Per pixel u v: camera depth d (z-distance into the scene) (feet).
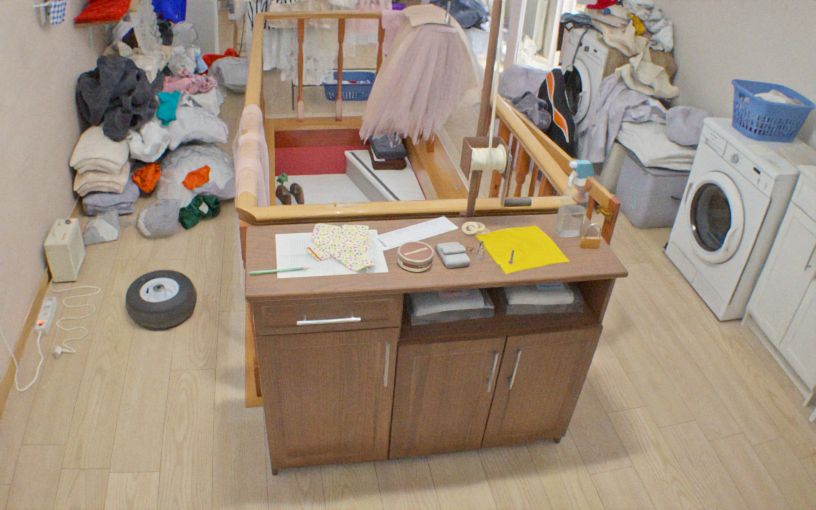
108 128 10.794
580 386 6.811
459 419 6.724
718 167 9.405
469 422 6.806
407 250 5.716
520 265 5.850
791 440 7.510
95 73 10.948
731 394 8.258
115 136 10.554
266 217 6.314
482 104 5.889
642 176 11.510
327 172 15.568
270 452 6.488
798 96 9.121
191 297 8.799
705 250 9.700
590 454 7.348
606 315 9.625
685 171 11.470
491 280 5.636
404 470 7.042
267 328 5.516
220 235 10.723
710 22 11.625
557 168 7.641
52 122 9.615
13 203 7.966
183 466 6.787
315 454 6.648
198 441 7.114
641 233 11.761
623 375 8.529
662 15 12.850
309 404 6.165
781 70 9.786
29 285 8.475
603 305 6.234
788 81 9.647
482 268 5.778
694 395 8.233
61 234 9.084
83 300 9.004
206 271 9.858
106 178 10.549
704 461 7.252
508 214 6.868
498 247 6.075
